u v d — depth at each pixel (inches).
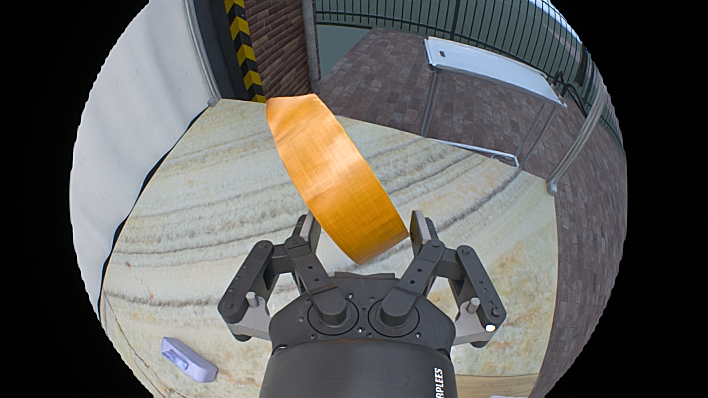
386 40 118.75
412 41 119.55
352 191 6.17
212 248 22.22
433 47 41.34
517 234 22.54
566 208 62.27
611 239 53.04
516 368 14.98
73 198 12.17
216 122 32.25
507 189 25.59
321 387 2.10
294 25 64.12
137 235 22.57
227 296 4.27
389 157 27.95
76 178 12.97
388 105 85.80
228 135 30.57
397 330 3.78
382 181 26.22
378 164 27.42
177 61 25.28
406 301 3.94
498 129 80.79
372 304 4.31
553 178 24.23
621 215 57.84
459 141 76.58
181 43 24.07
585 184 67.77
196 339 17.21
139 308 17.83
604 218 58.68
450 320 3.88
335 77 96.20
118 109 18.74
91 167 15.81
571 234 57.02
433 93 45.37
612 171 72.84
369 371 2.24
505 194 25.22
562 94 34.74
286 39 63.59
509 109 88.35
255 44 52.72
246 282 4.65
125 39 13.04
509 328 17.45
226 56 52.80
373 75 97.08
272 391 2.25
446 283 20.39
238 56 51.77
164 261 21.14
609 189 66.45
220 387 14.89
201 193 25.70
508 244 22.01
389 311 3.77
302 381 2.22
